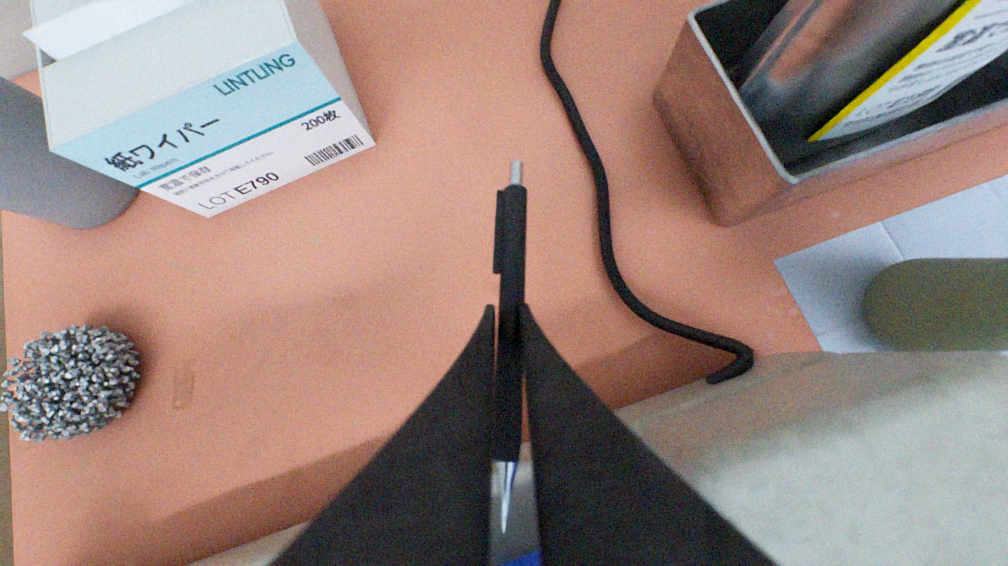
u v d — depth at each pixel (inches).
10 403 8.32
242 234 9.74
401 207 9.44
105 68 6.95
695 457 4.05
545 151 9.36
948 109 8.23
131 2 6.84
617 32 9.86
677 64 7.83
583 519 2.27
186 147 7.73
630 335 8.24
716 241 8.48
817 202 8.43
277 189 9.91
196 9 7.03
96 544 8.48
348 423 8.47
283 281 9.35
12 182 8.09
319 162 9.68
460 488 2.51
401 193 9.52
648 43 9.70
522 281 5.63
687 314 8.21
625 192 8.93
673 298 8.31
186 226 9.96
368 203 9.56
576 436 2.89
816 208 8.40
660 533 2.15
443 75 10.13
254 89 7.16
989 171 8.19
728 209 7.93
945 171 8.29
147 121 6.91
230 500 8.38
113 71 6.92
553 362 3.89
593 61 9.75
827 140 7.52
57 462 8.97
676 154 9.00
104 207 9.73
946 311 6.23
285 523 8.16
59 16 6.67
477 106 9.82
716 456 3.93
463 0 10.57
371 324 8.89
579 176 9.13
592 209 8.93
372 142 9.77
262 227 9.72
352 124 8.93
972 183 8.18
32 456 9.06
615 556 2.05
